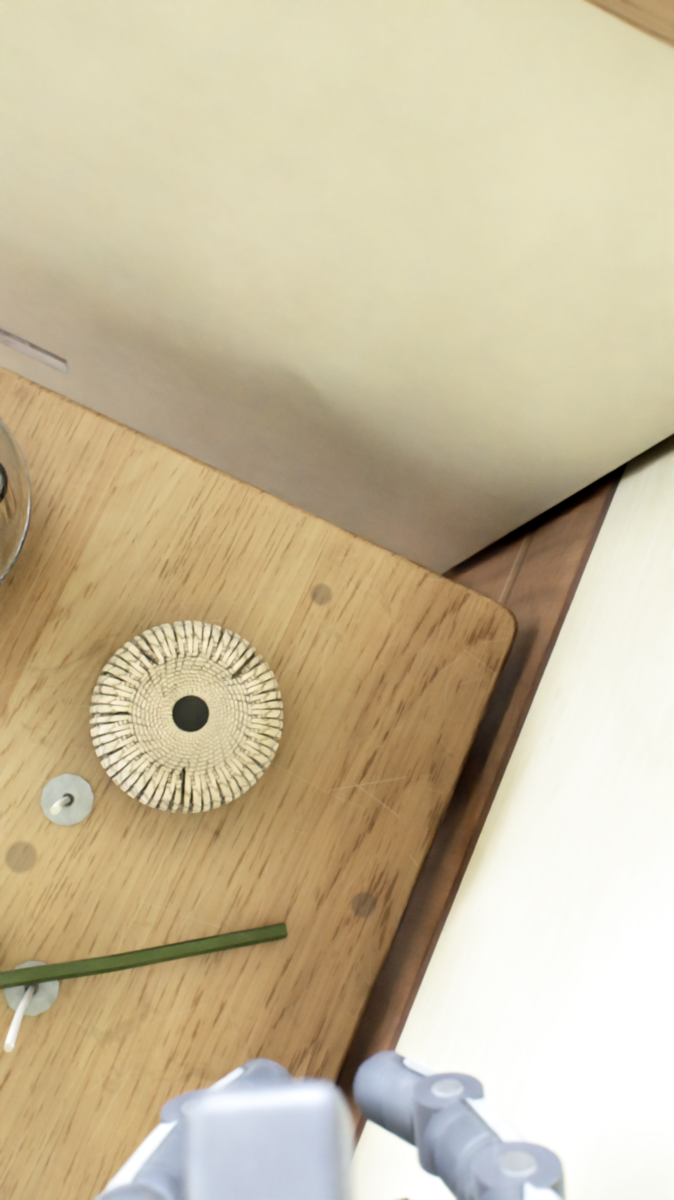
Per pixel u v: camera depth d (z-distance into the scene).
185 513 0.522
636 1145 0.279
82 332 0.634
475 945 0.442
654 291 0.371
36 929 0.487
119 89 0.390
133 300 0.560
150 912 0.496
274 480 0.749
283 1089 0.132
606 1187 0.283
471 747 0.532
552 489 0.565
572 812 0.409
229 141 0.392
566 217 0.353
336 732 0.520
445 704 0.531
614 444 0.489
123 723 0.435
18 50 0.393
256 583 0.523
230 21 0.332
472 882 0.478
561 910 0.381
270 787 0.512
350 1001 0.506
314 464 0.683
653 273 0.362
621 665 0.427
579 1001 0.340
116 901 0.494
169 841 0.501
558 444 0.513
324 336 0.508
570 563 0.547
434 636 0.535
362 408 0.569
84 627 0.507
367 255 0.425
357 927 0.510
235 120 0.378
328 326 0.497
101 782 0.499
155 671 0.440
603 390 0.448
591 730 0.427
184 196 0.441
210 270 0.493
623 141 0.311
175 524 0.520
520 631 0.577
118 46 0.366
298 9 0.315
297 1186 0.126
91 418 0.520
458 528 0.684
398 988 0.509
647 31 0.259
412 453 0.599
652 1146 0.272
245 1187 0.127
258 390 0.605
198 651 0.444
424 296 0.437
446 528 0.694
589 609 0.491
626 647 0.430
